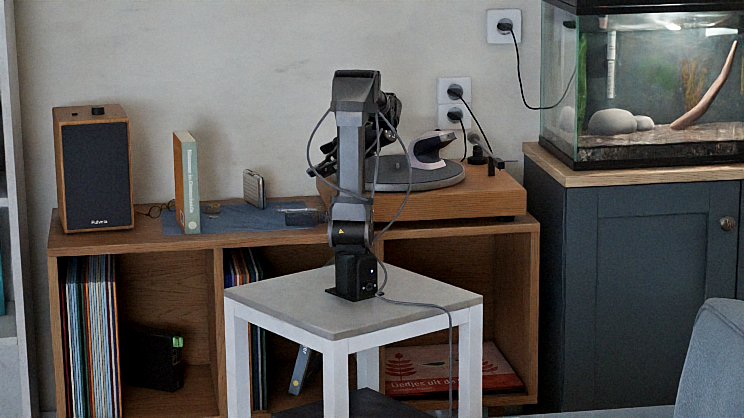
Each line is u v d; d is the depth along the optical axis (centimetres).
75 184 343.0
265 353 386.3
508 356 379.7
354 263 310.9
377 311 305.0
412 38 379.7
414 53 380.6
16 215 343.1
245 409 325.2
